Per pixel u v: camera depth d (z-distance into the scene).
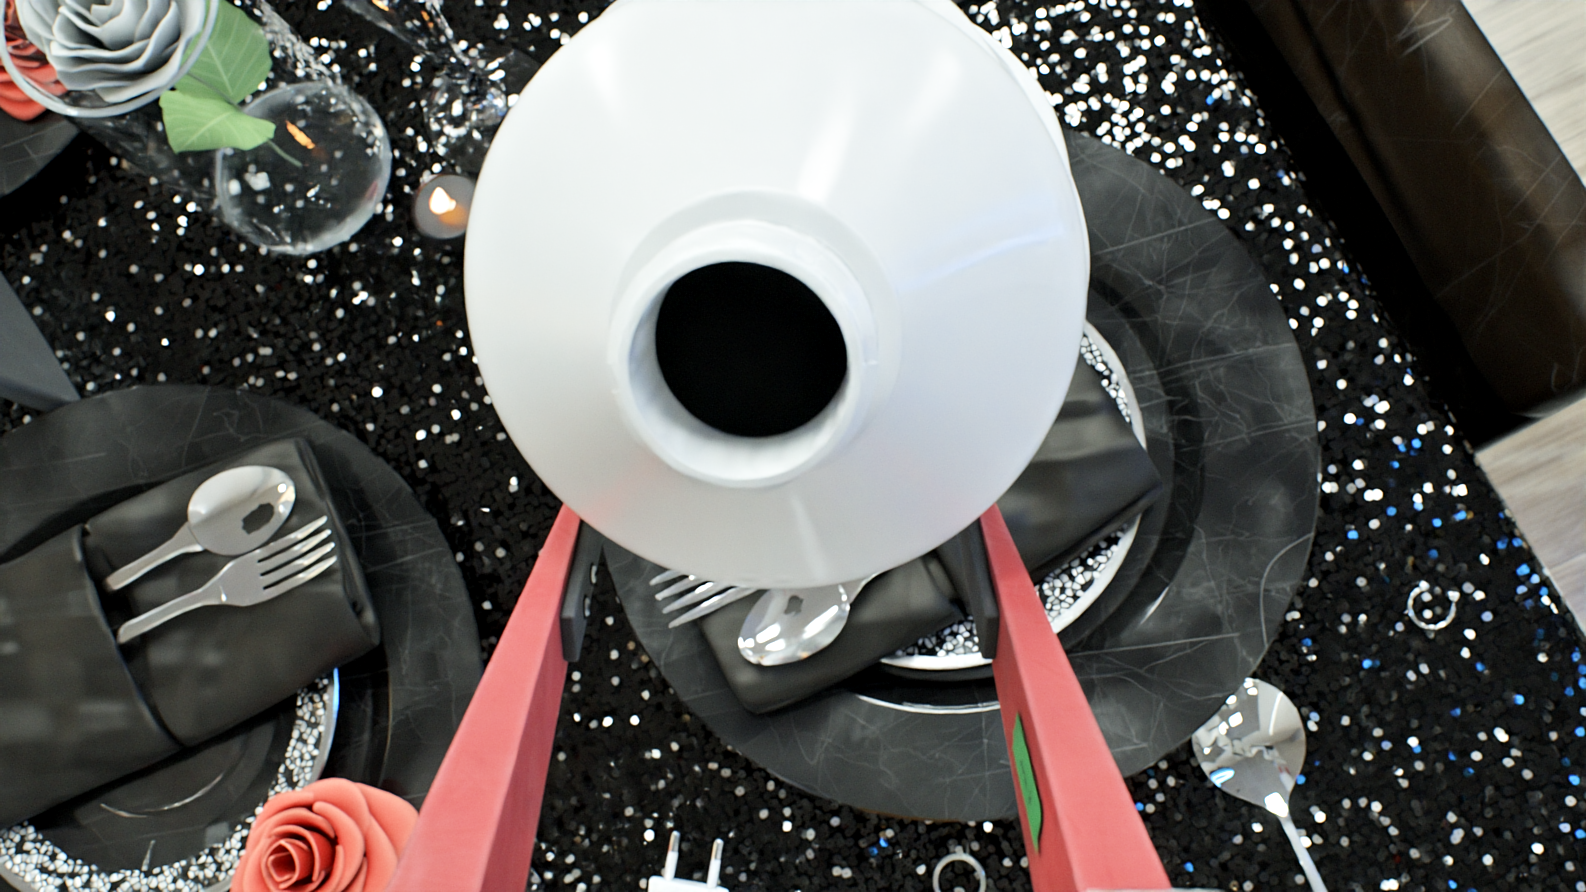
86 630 0.646
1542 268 0.605
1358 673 0.615
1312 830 0.605
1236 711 0.610
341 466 0.676
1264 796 0.607
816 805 0.634
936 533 0.180
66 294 0.734
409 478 0.690
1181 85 0.678
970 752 0.613
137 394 0.695
